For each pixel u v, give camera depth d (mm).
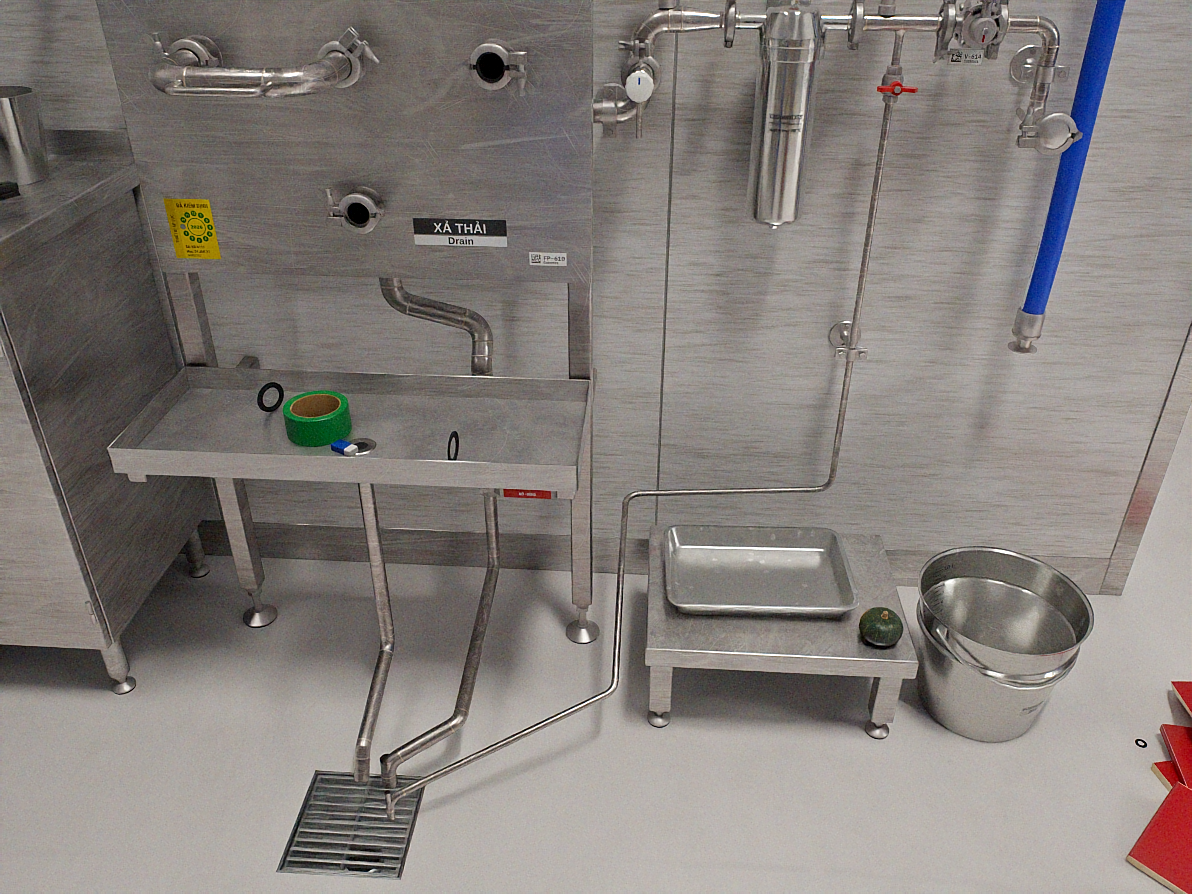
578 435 1596
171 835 1593
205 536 2199
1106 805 1649
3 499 1582
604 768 1713
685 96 1638
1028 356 1840
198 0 1400
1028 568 1824
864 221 1728
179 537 1992
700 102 1642
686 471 2024
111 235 1703
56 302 1554
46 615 1710
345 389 1713
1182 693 1806
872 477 2001
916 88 1491
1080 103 1523
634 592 2120
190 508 2035
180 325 1681
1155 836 1563
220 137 1501
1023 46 1563
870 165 1677
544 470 1446
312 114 1473
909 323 1821
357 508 2131
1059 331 1810
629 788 1676
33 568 1655
